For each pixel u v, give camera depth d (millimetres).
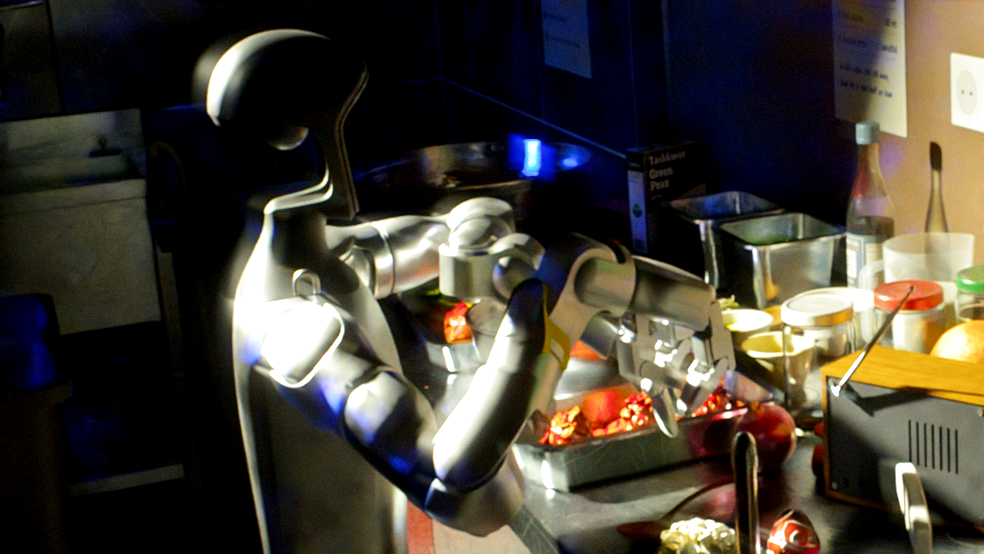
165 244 3941
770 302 2371
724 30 2934
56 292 3934
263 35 1490
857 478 1725
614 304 1434
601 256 1421
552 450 1771
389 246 1719
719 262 2535
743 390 1972
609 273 1422
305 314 1442
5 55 4205
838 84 2570
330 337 1412
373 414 1359
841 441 1727
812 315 1888
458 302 2380
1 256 3867
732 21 2898
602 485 1817
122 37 4315
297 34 1494
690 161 2711
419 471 1324
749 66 2861
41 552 2286
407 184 2938
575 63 3639
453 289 1643
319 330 1416
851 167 2576
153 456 4202
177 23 4366
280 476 1490
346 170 1506
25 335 2471
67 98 4287
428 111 4698
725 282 2549
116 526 4377
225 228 4521
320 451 1496
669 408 1654
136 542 4269
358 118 4617
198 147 4449
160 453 4221
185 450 4137
